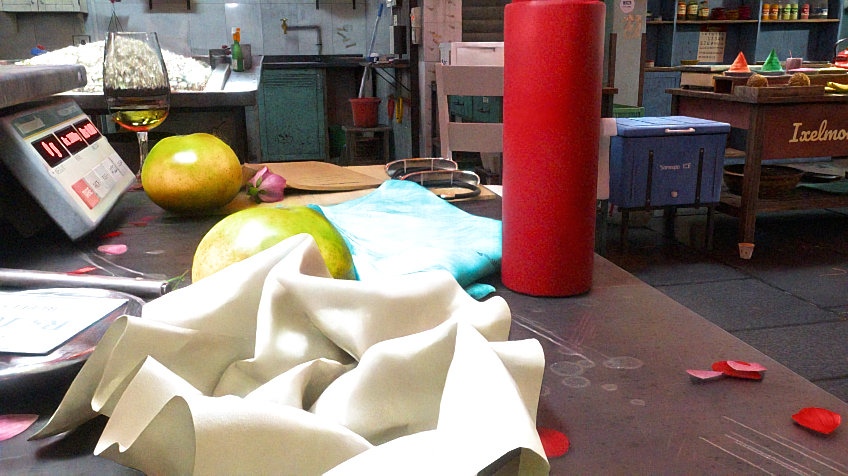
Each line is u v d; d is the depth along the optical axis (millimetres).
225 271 305
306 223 360
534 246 427
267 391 247
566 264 428
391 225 537
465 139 2565
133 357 263
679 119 3771
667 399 310
